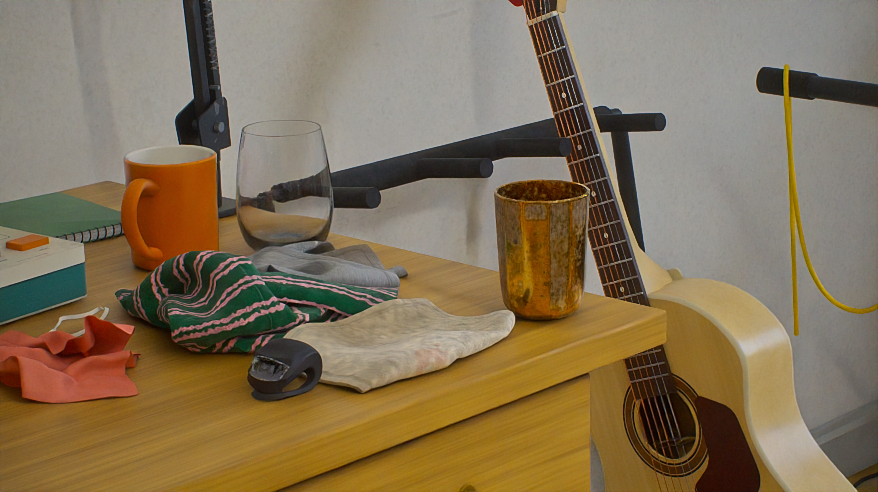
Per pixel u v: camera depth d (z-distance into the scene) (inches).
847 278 129.80
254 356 60.79
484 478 63.65
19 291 67.49
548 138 95.32
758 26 118.81
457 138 102.57
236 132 92.37
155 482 54.31
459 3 101.11
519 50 104.74
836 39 124.63
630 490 98.44
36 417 59.21
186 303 65.00
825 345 129.26
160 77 88.84
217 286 64.31
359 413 58.98
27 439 57.53
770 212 122.67
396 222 100.49
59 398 60.43
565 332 65.63
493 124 104.26
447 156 95.01
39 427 58.42
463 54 101.89
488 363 62.91
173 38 88.99
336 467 58.01
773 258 123.67
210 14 78.38
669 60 113.50
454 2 100.85
